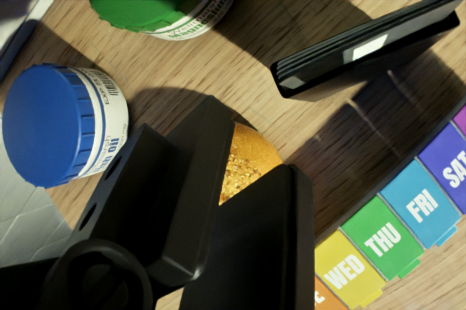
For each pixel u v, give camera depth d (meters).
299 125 0.202
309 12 0.190
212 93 0.214
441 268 0.185
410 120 0.182
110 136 0.213
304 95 0.121
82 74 0.205
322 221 0.205
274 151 0.194
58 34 0.245
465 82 0.168
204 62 0.213
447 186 0.157
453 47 0.167
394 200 0.166
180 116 0.223
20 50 0.260
